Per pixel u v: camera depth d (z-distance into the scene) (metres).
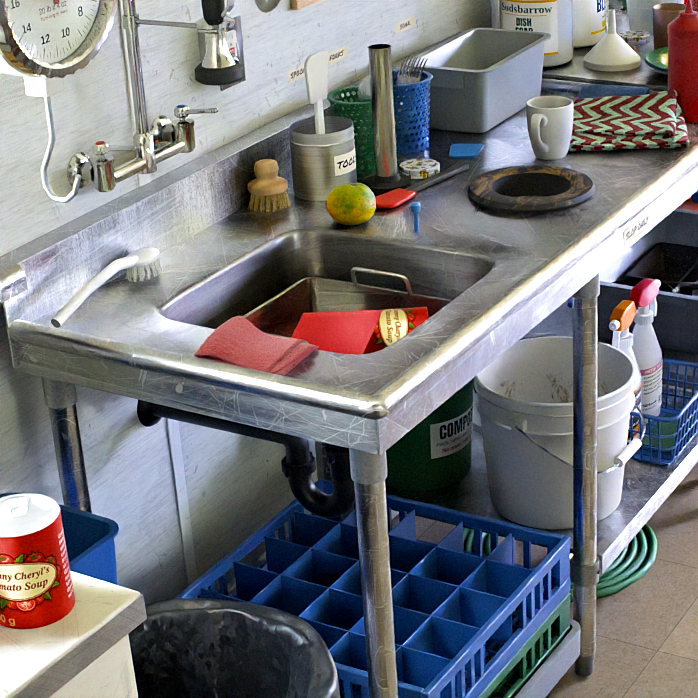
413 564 2.902
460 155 3.032
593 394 2.798
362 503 2.215
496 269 2.531
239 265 2.631
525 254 2.581
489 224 2.709
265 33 2.894
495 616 2.635
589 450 2.840
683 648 3.113
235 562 2.847
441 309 2.404
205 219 2.760
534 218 2.725
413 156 3.053
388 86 2.820
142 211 2.611
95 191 2.581
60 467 2.500
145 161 2.581
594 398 2.803
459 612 2.760
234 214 2.818
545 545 3.016
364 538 2.239
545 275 2.463
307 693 2.183
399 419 2.169
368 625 2.301
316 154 2.818
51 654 1.625
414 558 2.895
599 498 3.038
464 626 2.641
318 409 2.164
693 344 3.685
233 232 2.738
